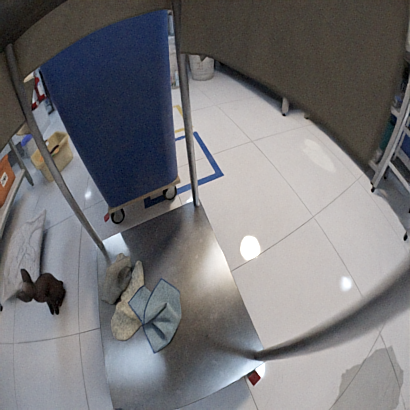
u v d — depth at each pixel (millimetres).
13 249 568
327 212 768
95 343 497
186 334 413
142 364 364
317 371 391
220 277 501
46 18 166
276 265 650
